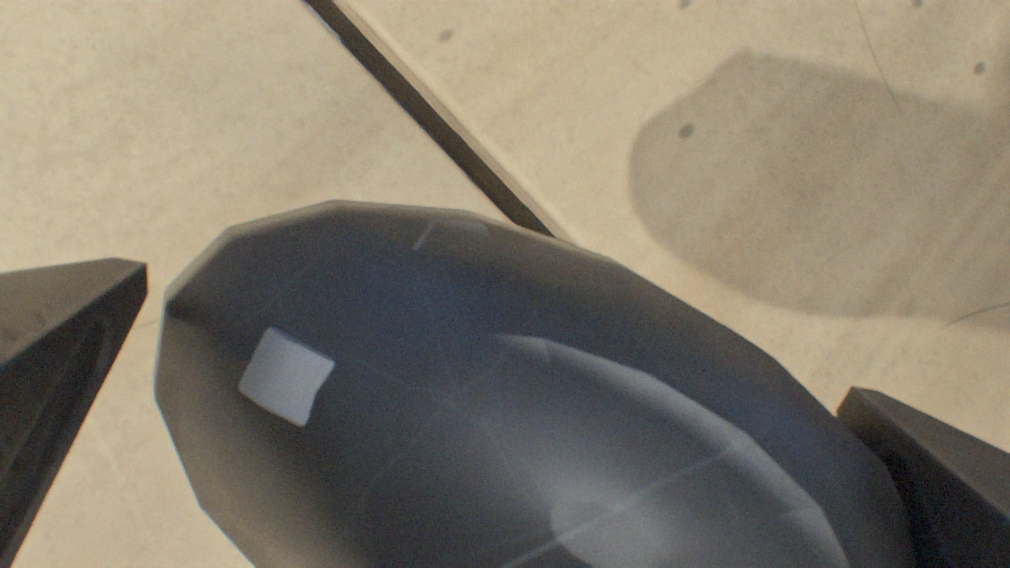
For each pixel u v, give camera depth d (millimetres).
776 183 270
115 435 204
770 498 84
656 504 83
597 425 85
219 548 206
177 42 226
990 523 81
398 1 246
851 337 267
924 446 93
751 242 263
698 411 86
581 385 86
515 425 85
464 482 84
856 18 292
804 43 283
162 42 225
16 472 76
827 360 263
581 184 251
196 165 221
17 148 210
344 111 235
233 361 94
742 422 87
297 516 89
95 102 217
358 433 86
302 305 93
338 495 86
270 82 231
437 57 246
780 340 260
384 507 85
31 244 207
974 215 290
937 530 89
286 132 229
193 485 97
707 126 267
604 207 252
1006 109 303
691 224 259
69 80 217
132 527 201
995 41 307
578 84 257
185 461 98
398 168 236
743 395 90
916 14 299
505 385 86
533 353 87
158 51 224
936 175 288
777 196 269
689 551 82
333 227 99
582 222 249
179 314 99
